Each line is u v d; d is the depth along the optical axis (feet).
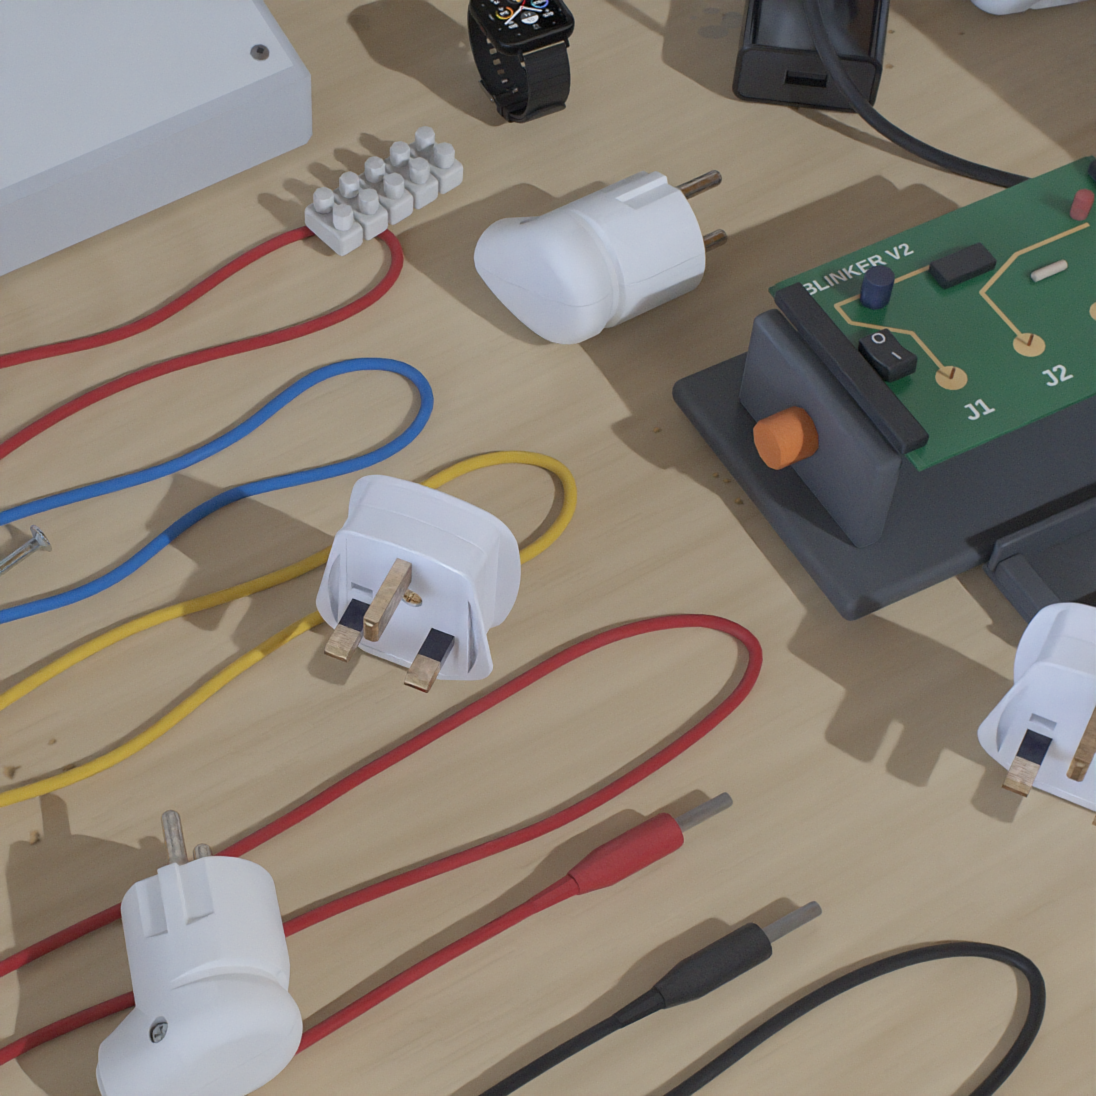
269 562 2.188
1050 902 1.985
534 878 2.002
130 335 2.336
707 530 2.202
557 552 2.190
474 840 2.023
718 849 2.016
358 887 1.999
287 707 2.100
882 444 2.061
